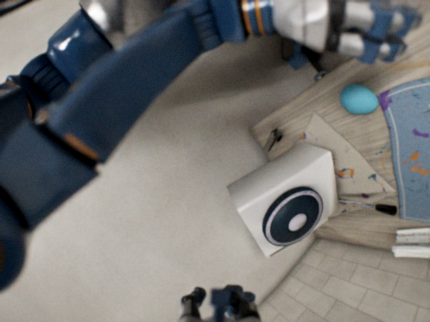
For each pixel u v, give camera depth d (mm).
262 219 367
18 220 61
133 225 461
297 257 615
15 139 60
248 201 355
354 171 352
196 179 549
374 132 261
